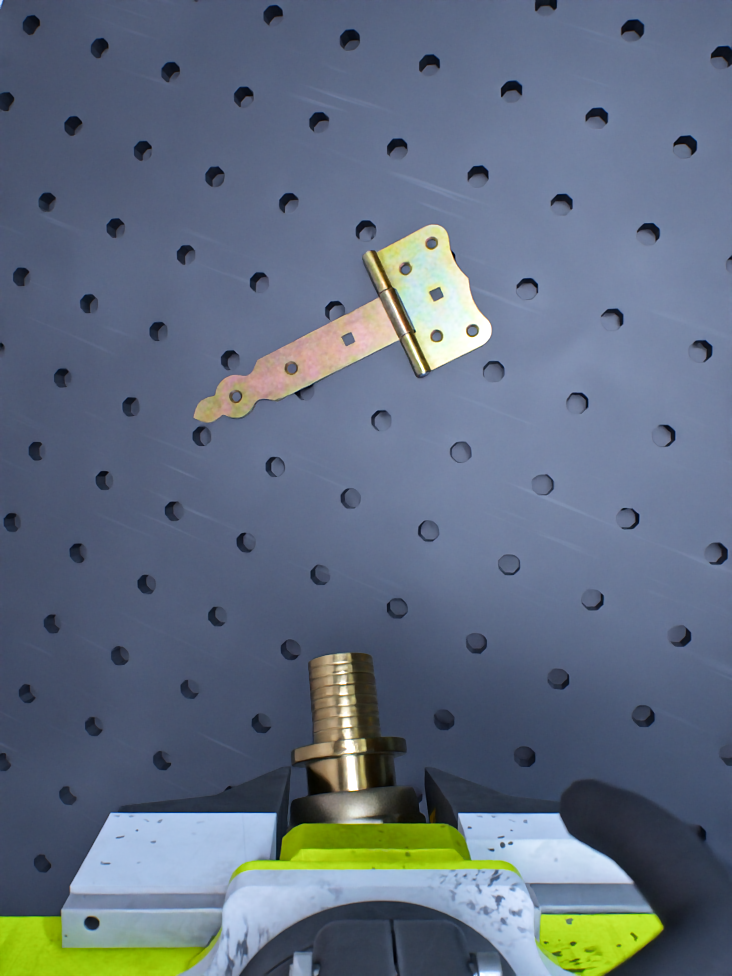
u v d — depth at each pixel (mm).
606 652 448
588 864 170
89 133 495
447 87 454
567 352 447
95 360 499
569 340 446
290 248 474
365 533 471
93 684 506
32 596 512
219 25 478
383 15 460
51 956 146
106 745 506
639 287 439
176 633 495
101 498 501
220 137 480
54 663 511
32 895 519
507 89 458
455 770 466
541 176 446
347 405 471
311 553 477
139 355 494
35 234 504
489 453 456
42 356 506
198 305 486
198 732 494
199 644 492
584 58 440
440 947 106
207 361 486
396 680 470
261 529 483
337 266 469
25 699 519
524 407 452
